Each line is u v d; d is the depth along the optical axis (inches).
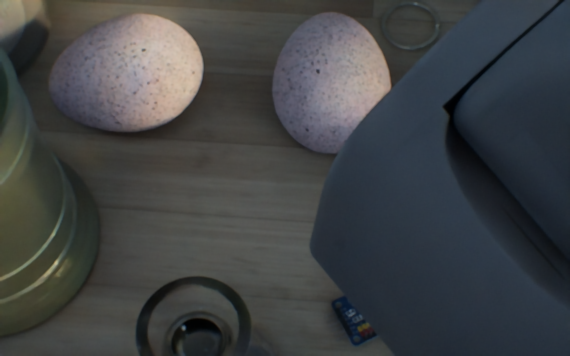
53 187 20.22
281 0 24.98
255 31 24.63
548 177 8.75
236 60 24.30
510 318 9.80
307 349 21.33
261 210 22.67
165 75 21.86
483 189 9.79
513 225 9.79
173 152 23.33
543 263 9.70
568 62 8.06
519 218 9.89
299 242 22.33
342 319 21.35
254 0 25.00
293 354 21.29
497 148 9.03
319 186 22.87
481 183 9.81
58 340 21.55
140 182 23.03
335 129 21.50
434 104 9.37
